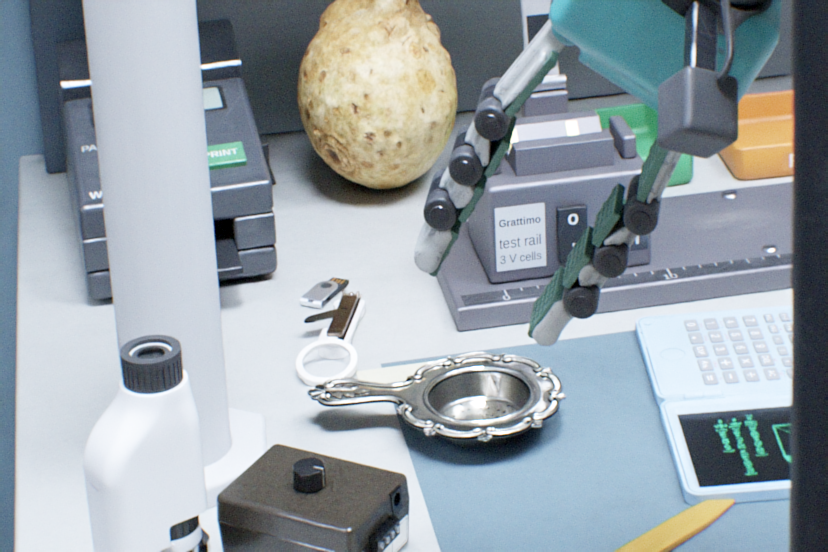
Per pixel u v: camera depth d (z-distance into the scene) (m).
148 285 1.068
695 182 1.436
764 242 1.310
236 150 1.328
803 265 0.267
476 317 1.256
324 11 1.529
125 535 0.982
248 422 1.148
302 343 1.257
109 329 1.288
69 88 1.424
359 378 1.212
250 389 1.210
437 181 0.932
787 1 1.585
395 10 1.400
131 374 0.974
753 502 1.070
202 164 1.065
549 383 1.156
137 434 0.972
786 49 1.598
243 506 1.026
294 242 1.386
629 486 1.091
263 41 1.529
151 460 0.979
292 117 1.553
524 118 1.306
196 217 1.066
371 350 1.244
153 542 0.992
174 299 1.072
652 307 1.273
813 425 0.271
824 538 0.274
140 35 1.022
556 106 1.309
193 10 1.041
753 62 0.844
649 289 1.268
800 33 0.260
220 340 1.103
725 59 0.791
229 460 1.113
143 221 1.056
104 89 1.038
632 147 1.281
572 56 1.572
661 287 1.269
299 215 1.424
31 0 1.468
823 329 0.267
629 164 1.276
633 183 0.918
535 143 1.269
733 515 1.060
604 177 1.265
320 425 1.168
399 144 1.395
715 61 0.815
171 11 1.025
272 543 1.024
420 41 1.403
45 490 1.121
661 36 0.846
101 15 1.023
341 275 1.337
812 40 0.258
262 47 1.531
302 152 1.524
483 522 1.069
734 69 0.847
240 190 1.309
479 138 0.907
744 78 0.849
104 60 1.032
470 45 1.556
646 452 1.121
